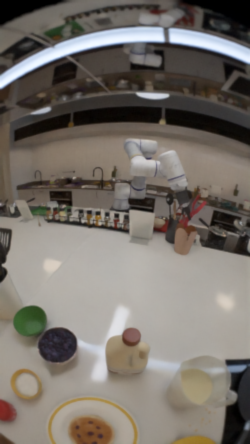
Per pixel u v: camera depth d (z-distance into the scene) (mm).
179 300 604
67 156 3266
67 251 871
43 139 2705
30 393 247
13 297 453
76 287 641
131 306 574
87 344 431
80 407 250
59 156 3302
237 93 451
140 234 1027
